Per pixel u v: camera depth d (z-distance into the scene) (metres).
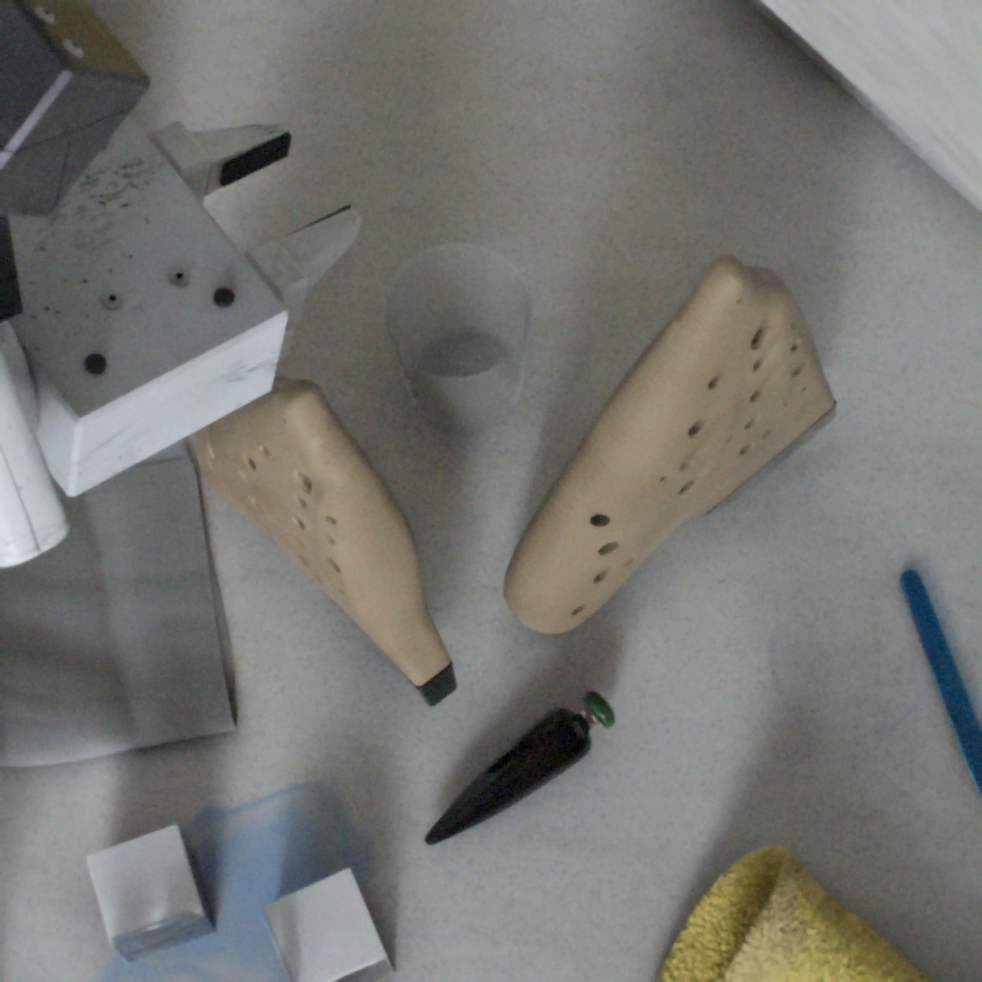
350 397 1.046
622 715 0.987
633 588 1.007
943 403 1.032
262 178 1.089
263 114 1.101
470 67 1.105
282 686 0.998
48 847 0.977
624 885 0.961
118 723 0.984
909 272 1.056
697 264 1.062
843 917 0.916
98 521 1.027
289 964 0.918
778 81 1.095
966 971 0.942
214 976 0.955
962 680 0.986
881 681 0.987
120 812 0.981
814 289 1.055
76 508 1.030
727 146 1.084
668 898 0.958
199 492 1.032
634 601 1.005
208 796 0.982
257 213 1.082
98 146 0.583
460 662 0.999
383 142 1.093
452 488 1.028
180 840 0.939
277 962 0.956
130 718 0.986
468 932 0.956
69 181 0.587
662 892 0.959
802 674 0.990
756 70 1.098
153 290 0.689
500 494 1.026
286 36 1.116
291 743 0.989
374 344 1.055
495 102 1.098
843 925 0.912
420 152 1.090
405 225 1.076
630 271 1.062
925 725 0.979
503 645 1.000
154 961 0.958
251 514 0.958
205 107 1.104
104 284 0.687
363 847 0.971
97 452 0.683
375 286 1.066
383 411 1.043
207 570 1.016
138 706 0.989
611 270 1.063
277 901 0.927
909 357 1.041
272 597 1.013
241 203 1.084
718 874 0.961
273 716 0.994
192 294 0.691
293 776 0.984
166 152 0.728
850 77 0.378
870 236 1.063
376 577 0.879
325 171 1.088
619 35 1.108
